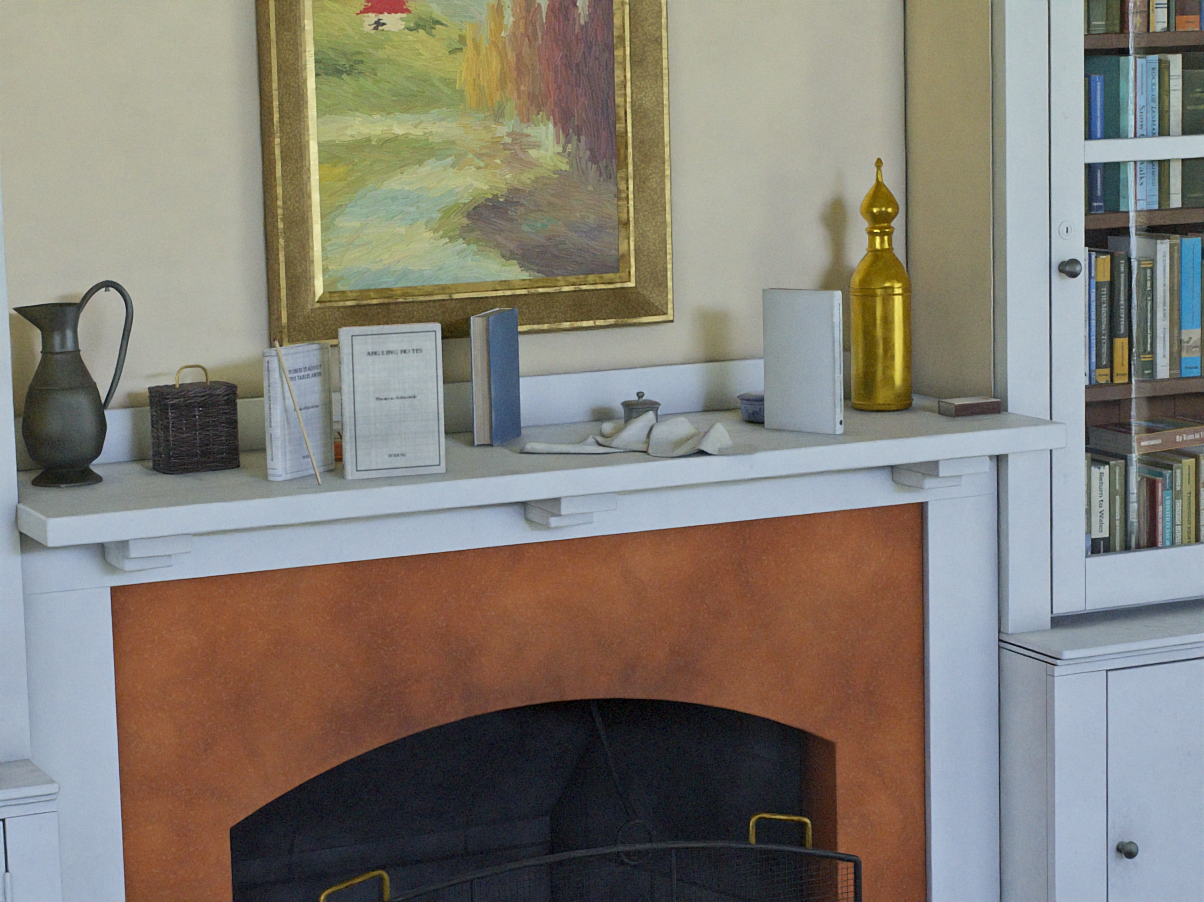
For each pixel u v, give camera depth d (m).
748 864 4.653
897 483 4.407
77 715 3.926
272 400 3.940
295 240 4.211
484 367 4.208
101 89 4.102
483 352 4.205
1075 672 4.401
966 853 4.533
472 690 4.175
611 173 4.420
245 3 4.173
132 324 4.159
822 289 4.608
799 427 4.288
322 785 4.738
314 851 4.840
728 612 4.330
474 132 4.322
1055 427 4.301
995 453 4.264
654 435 4.174
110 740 3.949
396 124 4.271
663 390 4.496
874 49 4.597
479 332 4.203
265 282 4.232
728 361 4.537
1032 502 4.478
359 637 4.095
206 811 4.031
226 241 4.201
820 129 4.574
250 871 4.798
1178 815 4.510
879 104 4.612
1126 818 4.471
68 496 3.870
